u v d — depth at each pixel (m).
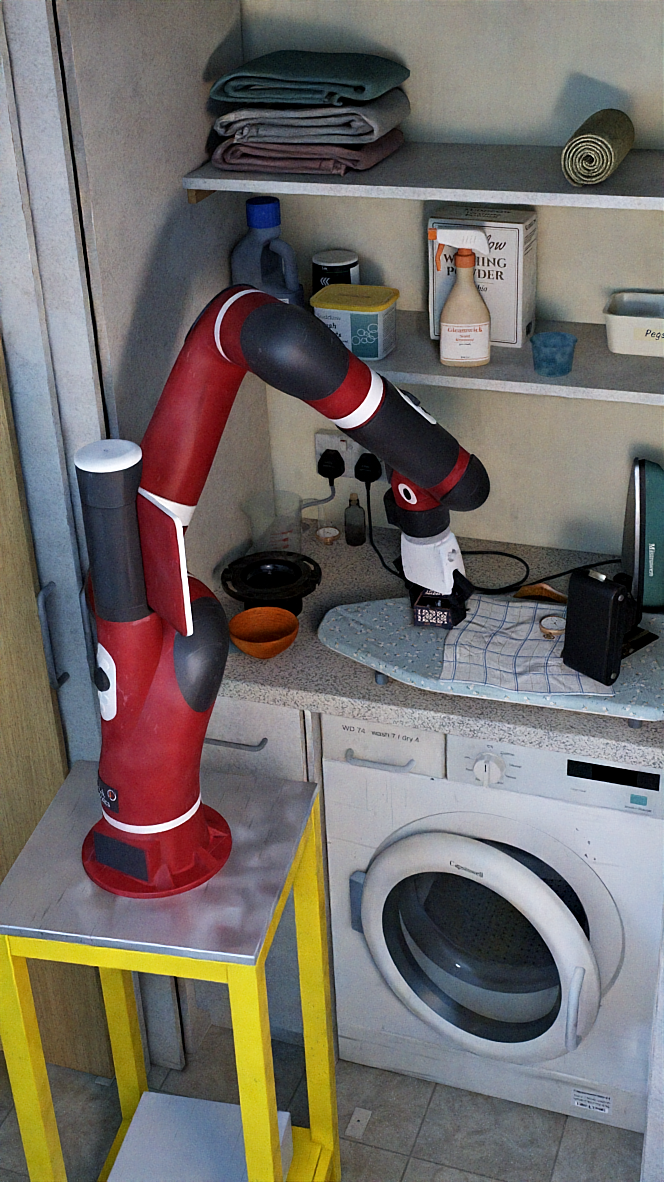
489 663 2.312
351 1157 2.635
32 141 2.006
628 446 2.615
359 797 2.495
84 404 2.178
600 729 2.231
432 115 2.463
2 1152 2.680
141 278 2.253
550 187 2.180
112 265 2.161
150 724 1.887
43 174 2.024
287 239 2.658
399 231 2.577
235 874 1.996
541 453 2.680
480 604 2.477
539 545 2.769
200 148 2.395
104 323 2.164
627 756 2.204
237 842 2.056
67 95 2.015
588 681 2.254
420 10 2.390
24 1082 2.066
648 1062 2.547
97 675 1.883
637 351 2.377
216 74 2.419
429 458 2.037
